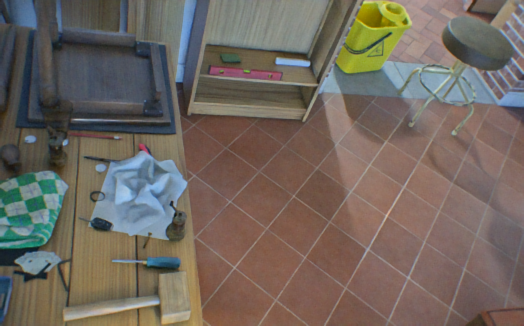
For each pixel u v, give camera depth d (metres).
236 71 2.771
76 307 1.220
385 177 3.064
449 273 2.695
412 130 3.463
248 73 2.809
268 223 2.576
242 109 2.999
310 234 2.604
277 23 2.920
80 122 1.623
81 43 1.859
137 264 1.366
